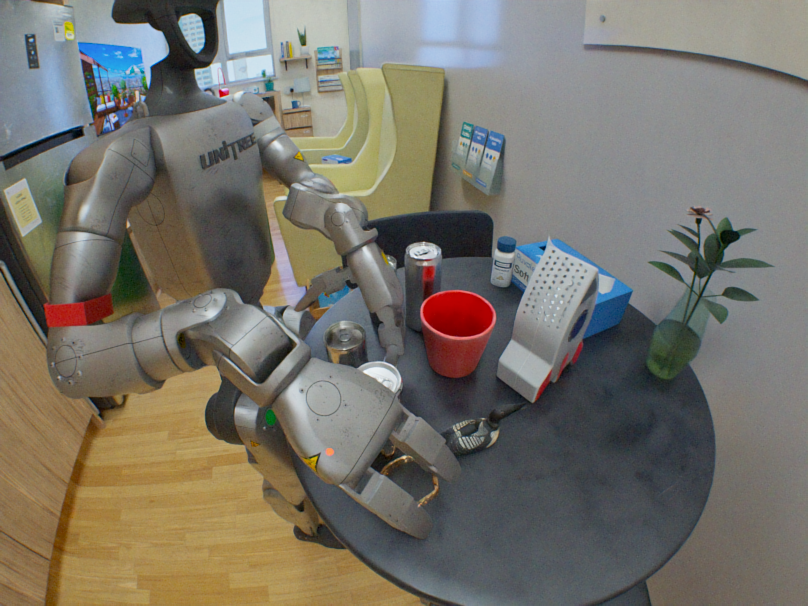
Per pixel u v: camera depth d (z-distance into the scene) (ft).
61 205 3.157
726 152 1.276
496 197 3.900
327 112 13.504
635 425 1.352
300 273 5.700
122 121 7.105
